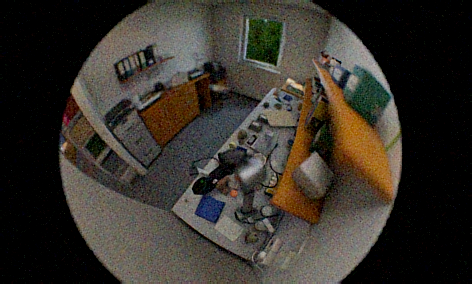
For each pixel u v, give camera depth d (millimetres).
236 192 711
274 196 330
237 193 714
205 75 1905
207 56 2243
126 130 1145
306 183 306
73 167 88
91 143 751
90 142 731
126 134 1166
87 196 100
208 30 1669
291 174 360
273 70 2060
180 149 1976
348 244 98
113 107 1015
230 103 2777
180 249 274
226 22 1477
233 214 644
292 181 356
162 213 505
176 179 1664
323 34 799
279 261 256
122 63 726
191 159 1872
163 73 1635
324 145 357
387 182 55
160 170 1731
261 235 567
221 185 744
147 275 78
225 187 740
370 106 110
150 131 1536
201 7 1011
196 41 1695
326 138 334
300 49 1338
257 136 953
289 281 157
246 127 1048
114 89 981
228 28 1604
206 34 1726
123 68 787
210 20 1461
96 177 1458
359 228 98
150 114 1379
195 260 256
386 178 59
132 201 324
